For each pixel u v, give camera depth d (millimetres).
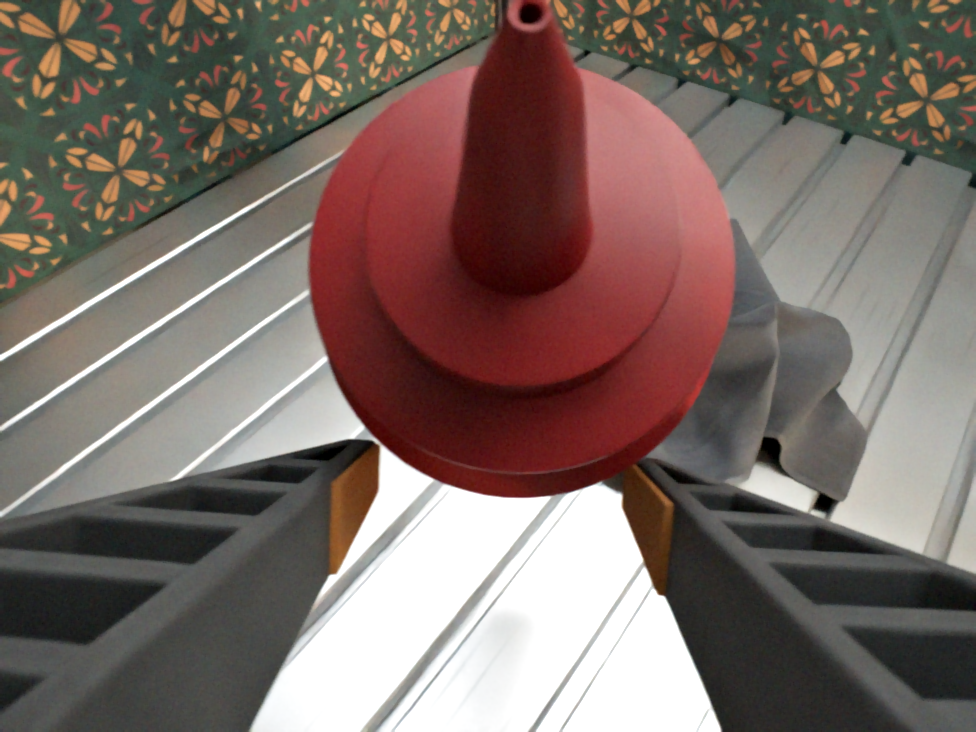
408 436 73
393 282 66
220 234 482
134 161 466
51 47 391
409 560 316
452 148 67
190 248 479
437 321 65
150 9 427
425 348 65
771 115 599
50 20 384
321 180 528
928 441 360
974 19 479
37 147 410
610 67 662
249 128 530
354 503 86
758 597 51
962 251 470
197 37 461
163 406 386
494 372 64
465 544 321
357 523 89
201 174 514
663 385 73
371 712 271
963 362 399
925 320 423
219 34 473
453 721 269
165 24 439
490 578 313
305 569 68
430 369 74
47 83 398
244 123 524
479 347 65
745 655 53
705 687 62
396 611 299
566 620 297
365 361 74
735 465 326
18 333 416
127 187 470
